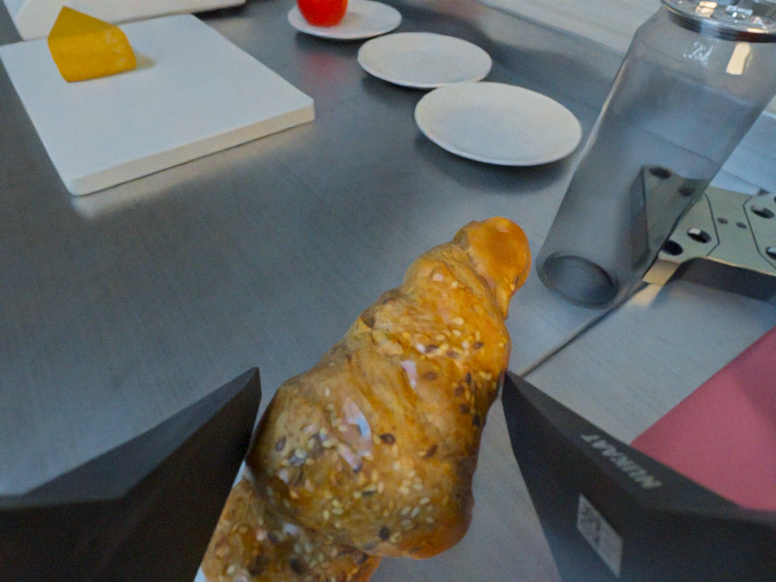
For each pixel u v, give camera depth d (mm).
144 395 237
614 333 277
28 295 280
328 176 382
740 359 159
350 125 444
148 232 325
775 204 336
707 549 55
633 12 433
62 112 405
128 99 427
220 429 98
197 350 257
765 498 158
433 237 333
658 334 278
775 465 152
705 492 70
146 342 260
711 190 345
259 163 392
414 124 450
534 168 403
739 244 302
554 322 281
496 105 469
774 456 152
